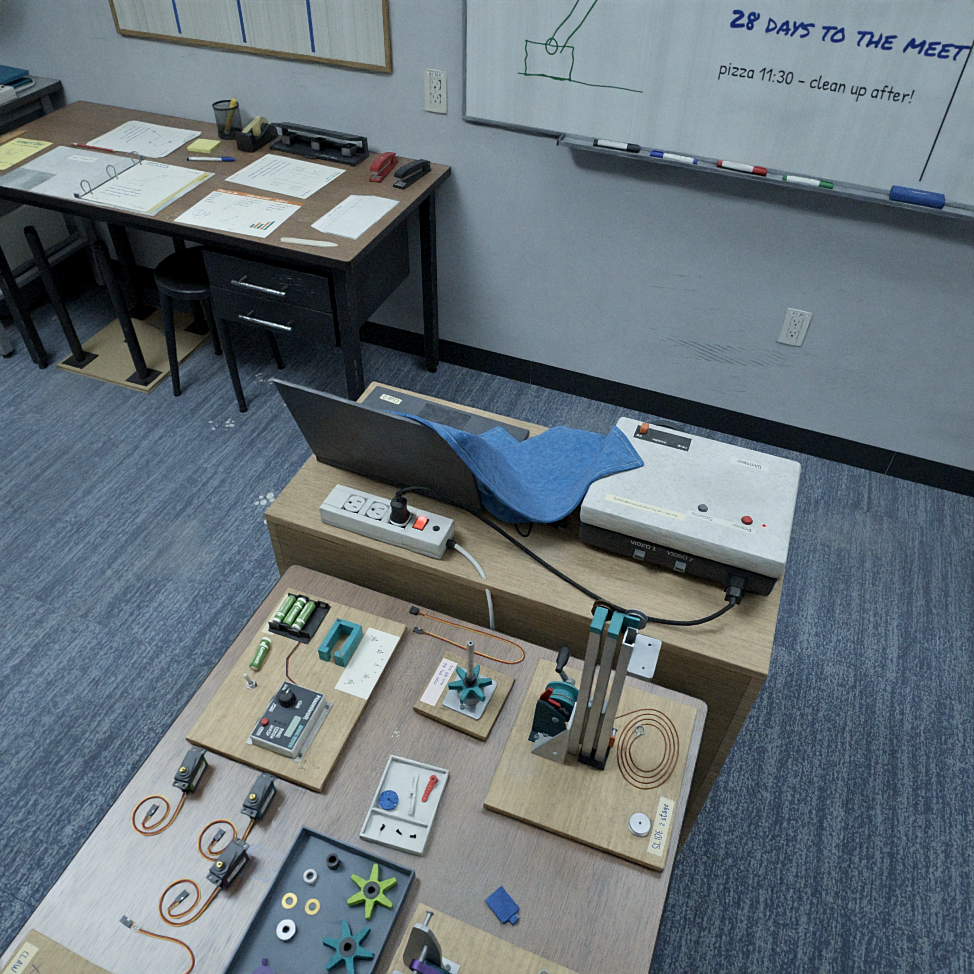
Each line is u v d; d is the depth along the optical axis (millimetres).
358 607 1225
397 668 1149
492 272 2615
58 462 2506
